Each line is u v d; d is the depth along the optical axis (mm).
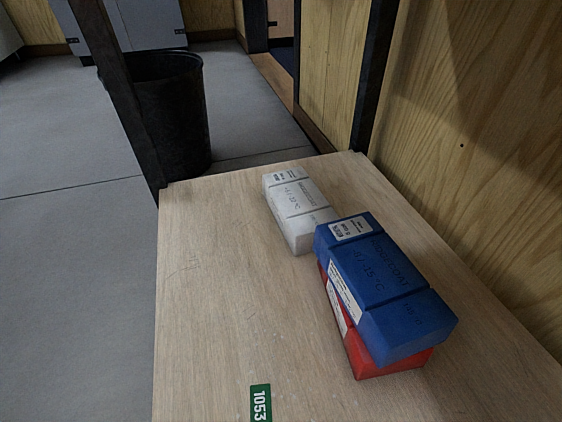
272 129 1360
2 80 1960
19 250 855
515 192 447
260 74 1927
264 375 376
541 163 403
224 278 486
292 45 2441
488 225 505
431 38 541
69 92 1776
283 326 423
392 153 734
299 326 423
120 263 811
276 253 522
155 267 798
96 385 587
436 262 499
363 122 702
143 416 546
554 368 374
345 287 363
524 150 422
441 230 620
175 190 662
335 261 378
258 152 1216
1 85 1889
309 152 1206
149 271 788
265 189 606
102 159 1209
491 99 453
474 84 476
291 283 476
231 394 361
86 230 908
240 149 1237
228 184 673
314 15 1001
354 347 357
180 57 1020
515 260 470
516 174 440
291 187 573
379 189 647
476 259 546
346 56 852
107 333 665
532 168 416
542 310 445
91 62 2148
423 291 338
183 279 487
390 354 305
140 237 881
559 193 390
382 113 739
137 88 804
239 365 385
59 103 1654
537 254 435
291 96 1642
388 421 337
